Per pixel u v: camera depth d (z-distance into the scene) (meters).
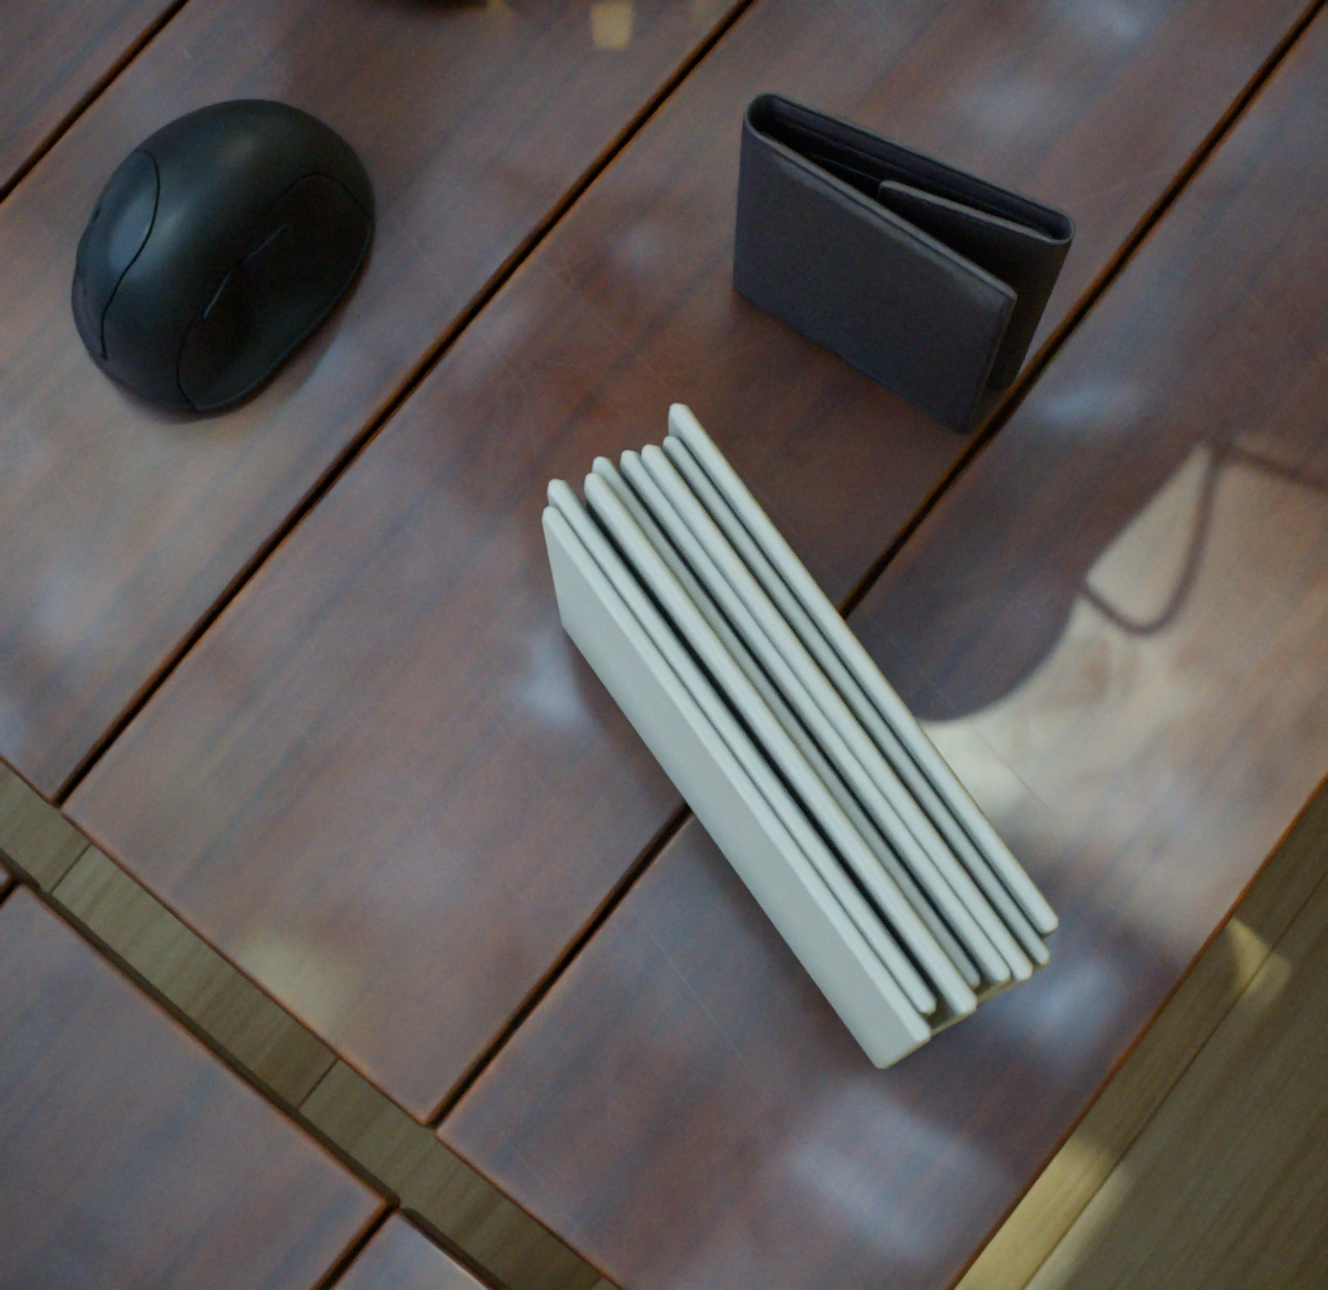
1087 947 0.620
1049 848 0.627
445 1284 0.596
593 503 0.542
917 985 0.514
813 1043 0.613
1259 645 0.642
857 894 0.520
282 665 0.637
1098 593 0.645
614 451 0.654
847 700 0.535
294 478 0.651
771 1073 0.611
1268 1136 1.348
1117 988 0.618
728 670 0.528
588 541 0.541
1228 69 0.687
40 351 0.659
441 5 0.688
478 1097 0.609
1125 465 0.655
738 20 0.689
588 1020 0.614
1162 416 0.658
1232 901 0.624
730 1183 0.604
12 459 0.651
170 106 0.679
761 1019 0.615
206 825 0.626
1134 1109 1.351
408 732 0.633
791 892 0.546
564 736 0.633
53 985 0.614
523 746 0.632
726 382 0.659
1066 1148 1.345
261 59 0.683
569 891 0.623
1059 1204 1.337
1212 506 0.652
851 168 0.579
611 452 0.654
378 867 0.624
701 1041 0.613
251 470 0.651
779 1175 0.604
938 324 0.593
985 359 0.596
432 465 0.652
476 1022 0.614
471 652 0.639
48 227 0.669
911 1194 0.603
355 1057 0.611
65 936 0.617
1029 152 0.678
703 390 0.658
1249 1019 1.365
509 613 0.642
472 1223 1.331
